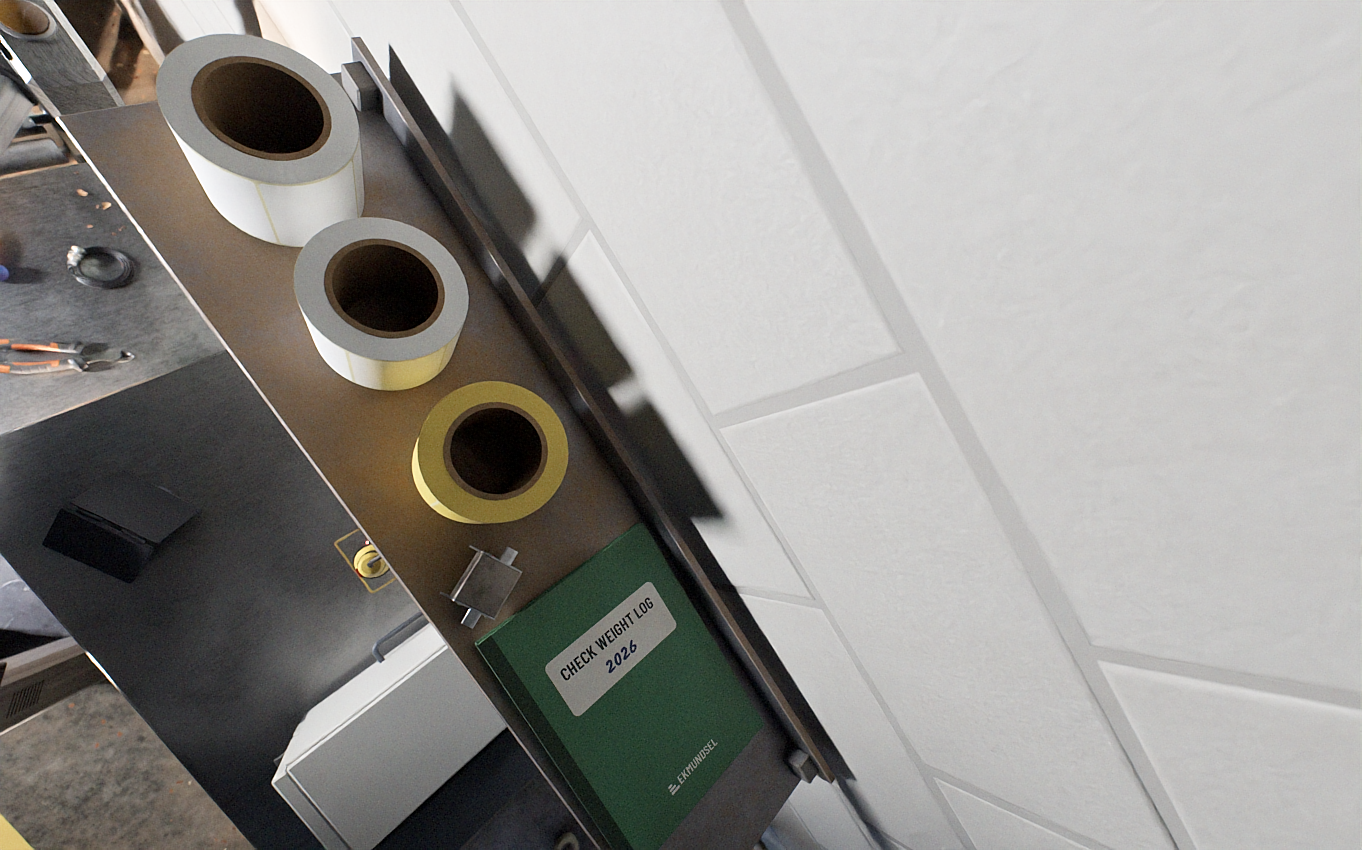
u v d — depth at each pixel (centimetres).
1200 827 30.5
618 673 54.8
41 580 77.1
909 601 38.9
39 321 101.2
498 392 44.7
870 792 63.5
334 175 41.6
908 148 22.7
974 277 23.5
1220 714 26.0
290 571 91.5
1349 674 21.2
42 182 104.6
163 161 44.4
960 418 28.0
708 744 58.5
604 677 54.0
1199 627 24.6
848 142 24.4
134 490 82.1
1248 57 15.0
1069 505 26.0
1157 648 26.7
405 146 53.9
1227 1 14.8
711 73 27.8
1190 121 16.5
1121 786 33.4
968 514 30.8
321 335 39.3
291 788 66.6
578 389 55.1
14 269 100.7
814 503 40.9
